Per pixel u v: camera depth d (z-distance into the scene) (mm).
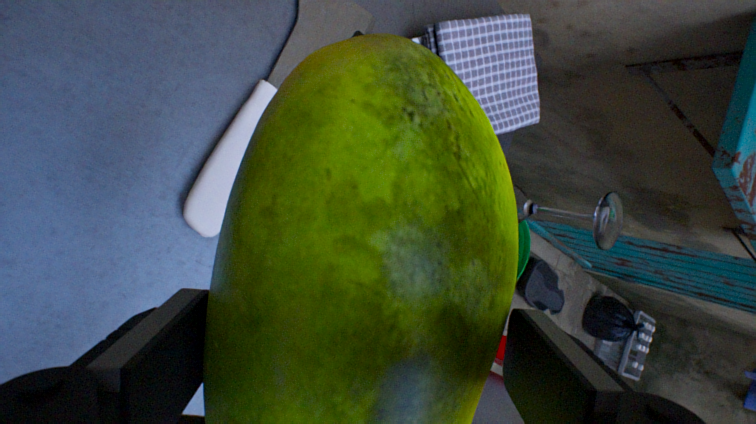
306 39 406
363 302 73
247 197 82
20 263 301
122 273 341
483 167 87
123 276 342
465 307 82
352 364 74
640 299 2564
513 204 97
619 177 1021
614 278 2269
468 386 88
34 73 294
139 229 345
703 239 1188
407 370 77
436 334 79
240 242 80
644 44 578
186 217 348
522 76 529
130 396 65
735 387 2322
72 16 304
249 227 79
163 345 75
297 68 91
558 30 620
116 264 338
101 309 335
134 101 333
